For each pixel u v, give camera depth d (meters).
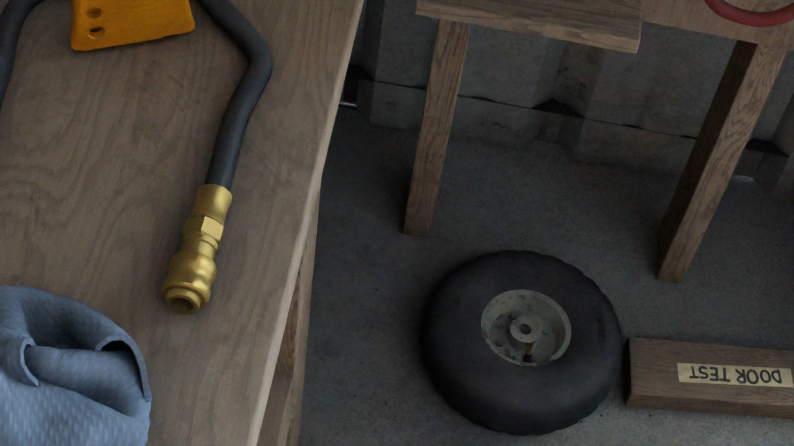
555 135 2.009
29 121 0.844
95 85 0.865
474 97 1.931
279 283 0.785
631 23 1.245
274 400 1.397
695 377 1.752
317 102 0.868
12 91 0.858
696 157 1.742
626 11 1.254
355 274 1.860
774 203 1.984
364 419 1.729
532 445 1.722
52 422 0.684
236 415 0.732
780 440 1.746
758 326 1.851
